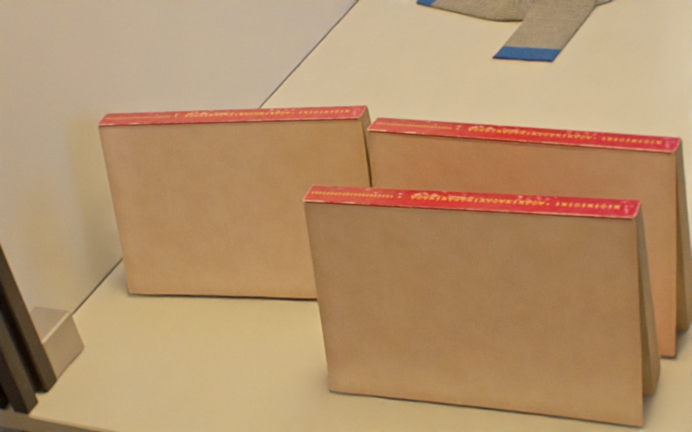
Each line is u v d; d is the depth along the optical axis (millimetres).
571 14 1304
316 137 941
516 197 795
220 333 985
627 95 1156
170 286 1034
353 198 834
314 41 1371
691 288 873
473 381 848
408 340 857
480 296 820
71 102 1028
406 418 863
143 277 1039
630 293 775
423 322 846
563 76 1209
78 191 1044
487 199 800
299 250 981
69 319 986
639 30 1255
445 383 858
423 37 1339
